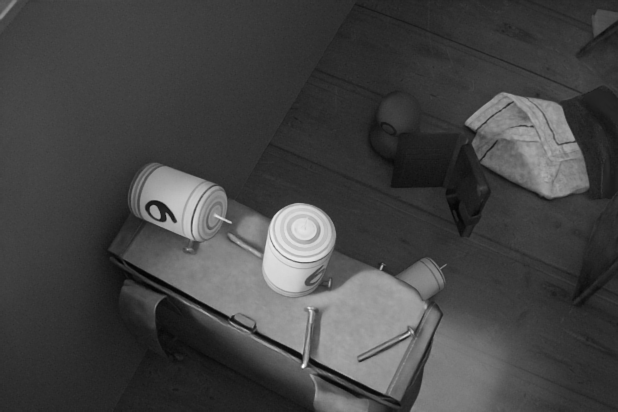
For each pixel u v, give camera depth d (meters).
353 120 1.107
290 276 0.538
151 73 0.652
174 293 0.594
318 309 0.577
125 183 0.695
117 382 0.887
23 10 0.440
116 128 0.633
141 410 0.909
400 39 1.179
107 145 0.630
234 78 0.852
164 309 0.718
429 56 1.162
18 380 0.631
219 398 0.916
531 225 1.020
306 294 0.575
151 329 0.618
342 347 0.572
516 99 1.066
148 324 0.608
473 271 0.990
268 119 1.043
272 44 0.925
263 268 0.572
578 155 1.026
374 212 1.035
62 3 0.478
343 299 0.591
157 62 0.654
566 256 0.997
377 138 1.043
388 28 1.191
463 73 1.146
